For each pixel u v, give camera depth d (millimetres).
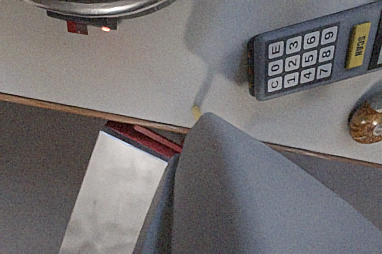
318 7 165
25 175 1127
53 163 1108
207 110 197
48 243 1387
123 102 186
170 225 66
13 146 1042
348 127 221
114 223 251
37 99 181
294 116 209
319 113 210
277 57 151
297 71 157
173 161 86
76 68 170
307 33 145
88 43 162
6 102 940
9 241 1346
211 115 66
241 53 176
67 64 168
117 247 272
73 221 244
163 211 67
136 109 190
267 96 165
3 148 1042
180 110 195
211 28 165
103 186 224
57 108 183
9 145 1037
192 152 58
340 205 54
